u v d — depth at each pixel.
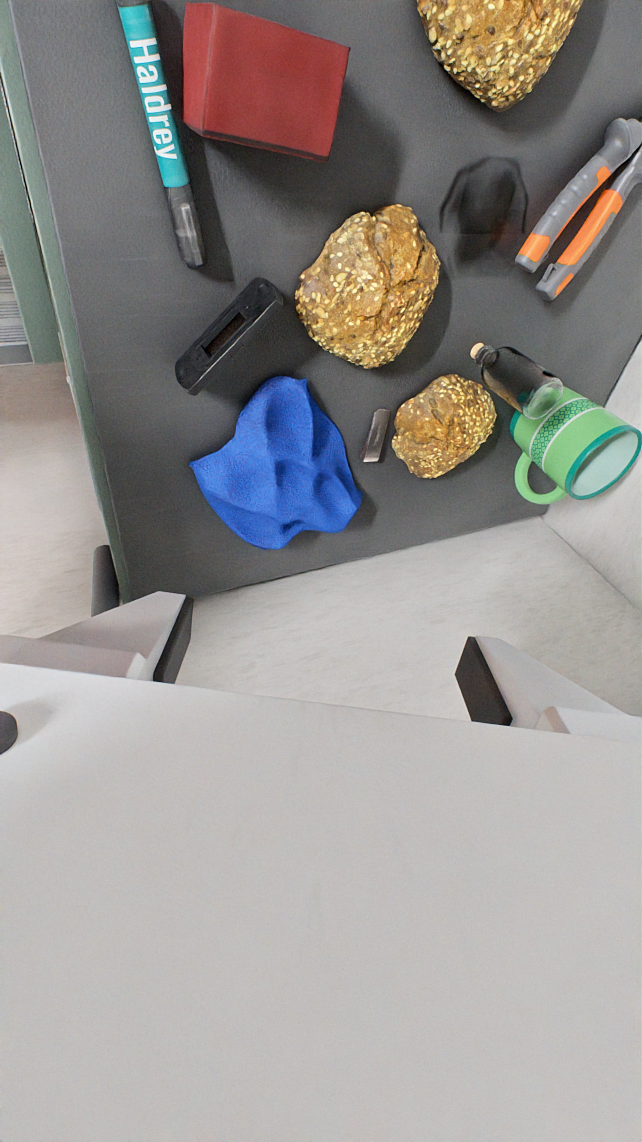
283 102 0.285
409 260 0.394
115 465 0.450
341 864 0.052
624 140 0.410
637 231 0.501
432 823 0.058
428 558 0.744
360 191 0.379
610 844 0.059
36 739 0.059
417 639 0.640
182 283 0.374
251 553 0.592
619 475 0.582
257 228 0.369
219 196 0.347
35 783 0.054
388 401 0.521
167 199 0.327
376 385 0.502
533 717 0.100
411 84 0.347
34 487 0.764
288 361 0.448
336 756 0.064
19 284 0.372
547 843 0.058
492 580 0.726
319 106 0.292
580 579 0.746
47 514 0.727
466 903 0.050
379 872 0.052
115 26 0.276
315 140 0.303
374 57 0.329
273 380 0.447
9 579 0.640
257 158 0.341
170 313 0.384
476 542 0.779
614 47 0.381
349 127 0.349
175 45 0.290
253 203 0.357
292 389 0.455
